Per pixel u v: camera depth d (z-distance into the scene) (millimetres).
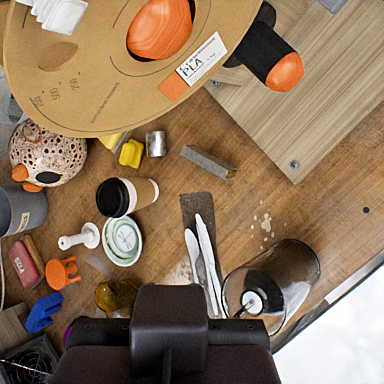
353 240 563
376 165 545
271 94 599
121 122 315
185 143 700
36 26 200
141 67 280
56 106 252
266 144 605
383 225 543
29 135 707
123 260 758
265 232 629
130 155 730
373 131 546
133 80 285
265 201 628
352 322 647
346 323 652
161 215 730
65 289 865
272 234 623
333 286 578
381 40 522
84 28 221
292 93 583
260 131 610
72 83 247
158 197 733
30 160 707
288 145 588
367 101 532
